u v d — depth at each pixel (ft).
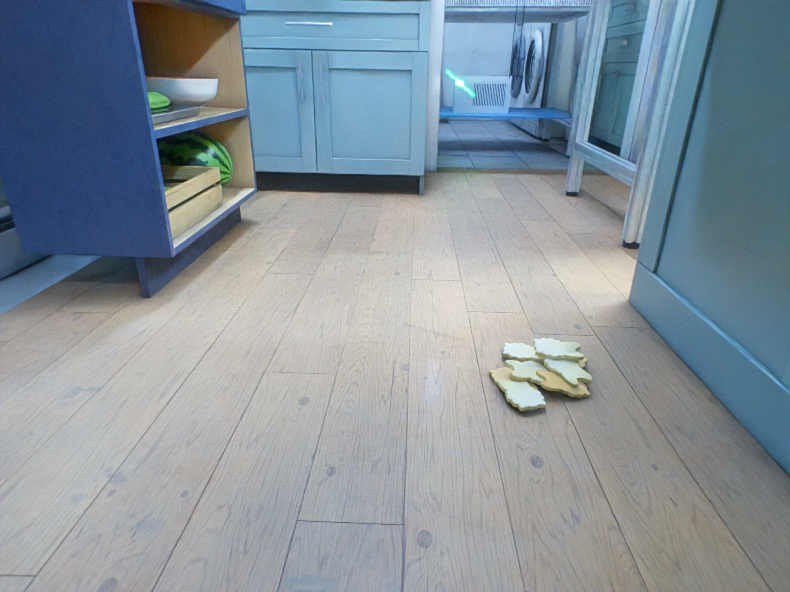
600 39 6.677
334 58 6.719
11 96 3.479
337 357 3.242
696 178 3.259
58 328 3.547
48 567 1.891
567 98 13.000
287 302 3.988
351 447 2.477
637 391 2.952
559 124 13.246
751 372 2.628
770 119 2.621
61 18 3.284
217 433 2.562
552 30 12.438
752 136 2.750
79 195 3.720
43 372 3.049
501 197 7.367
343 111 6.987
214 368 3.107
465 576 1.865
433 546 1.977
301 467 2.351
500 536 2.025
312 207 6.690
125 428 2.591
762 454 2.495
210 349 3.313
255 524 2.061
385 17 6.535
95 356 3.218
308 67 6.774
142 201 3.717
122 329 3.546
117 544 1.977
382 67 6.736
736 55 2.920
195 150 5.103
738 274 2.816
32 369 3.077
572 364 3.015
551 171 9.182
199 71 5.391
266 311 3.836
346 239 5.472
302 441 2.513
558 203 7.071
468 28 17.053
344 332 3.550
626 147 9.009
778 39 2.597
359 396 2.860
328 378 3.022
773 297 2.548
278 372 3.074
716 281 3.011
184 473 2.312
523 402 2.743
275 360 3.200
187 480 2.274
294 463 2.374
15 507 2.139
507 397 2.790
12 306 3.844
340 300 4.037
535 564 1.916
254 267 4.666
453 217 6.344
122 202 3.726
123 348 3.312
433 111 8.696
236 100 5.485
